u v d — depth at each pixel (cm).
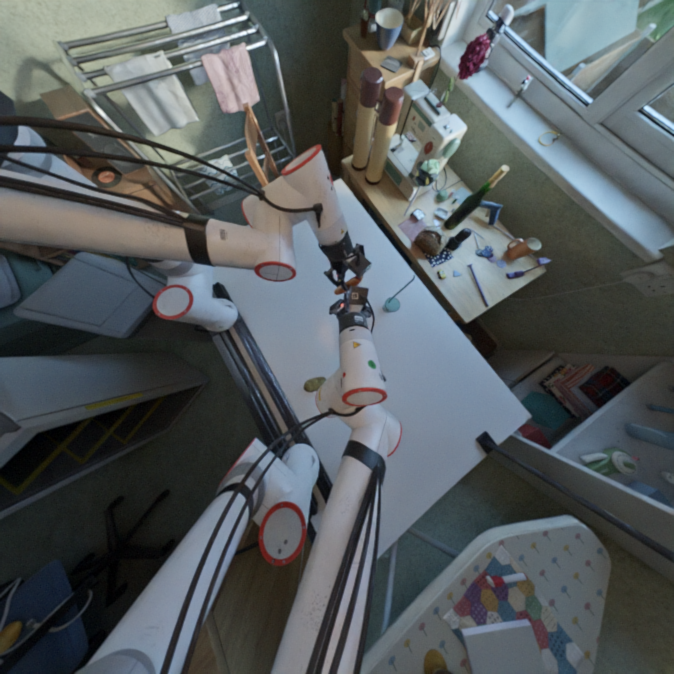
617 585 63.8
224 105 96.4
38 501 126.4
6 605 81.9
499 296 89.9
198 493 128.9
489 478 106.4
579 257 90.2
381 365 73.9
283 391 70.4
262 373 67.8
